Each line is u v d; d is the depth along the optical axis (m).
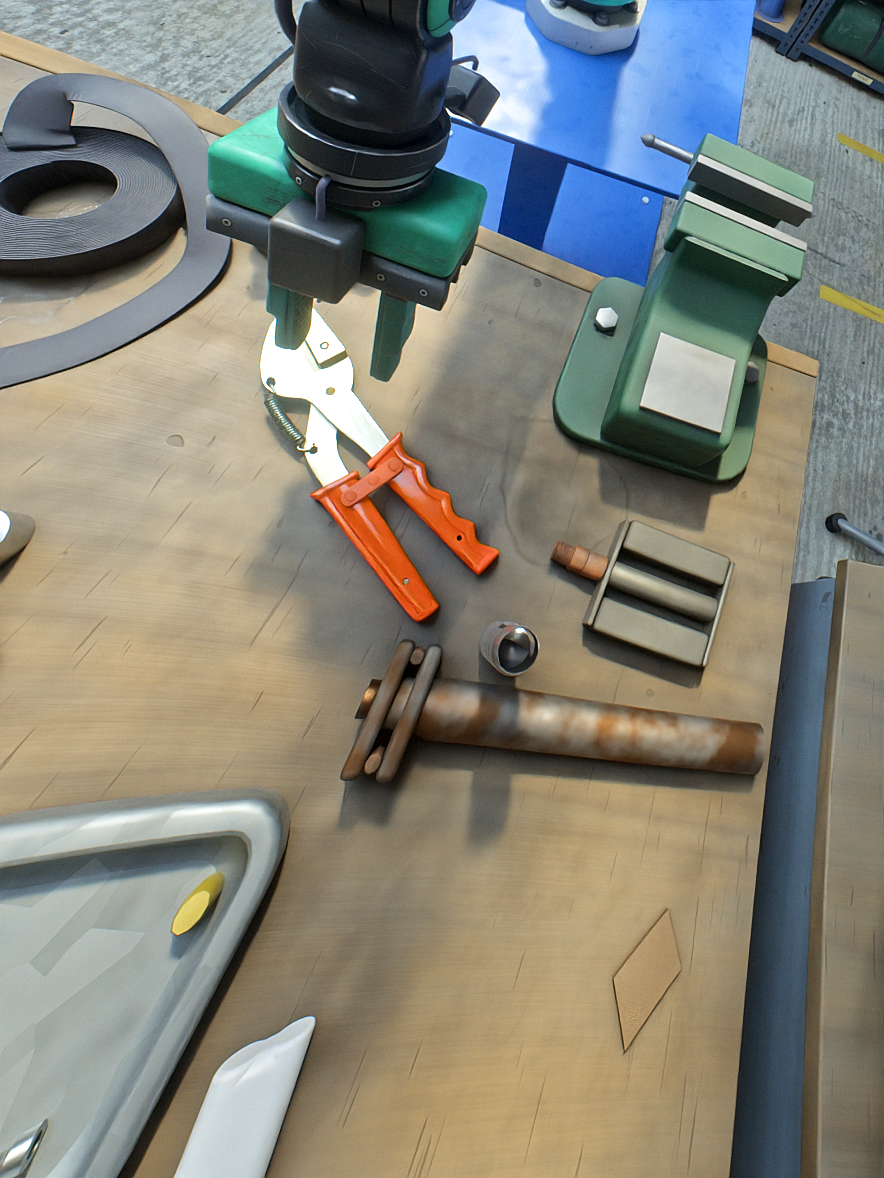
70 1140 0.233
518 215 1.224
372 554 0.333
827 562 1.356
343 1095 0.256
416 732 0.295
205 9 1.405
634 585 0.384
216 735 0.282
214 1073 0.248
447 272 0.262
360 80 0.212
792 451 0.513
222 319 0.373
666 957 0.305
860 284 1.894
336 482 0.343
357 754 0.275
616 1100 0.282
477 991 0.278
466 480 0.391
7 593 0.282
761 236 0.453
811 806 0.367
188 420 0.338
